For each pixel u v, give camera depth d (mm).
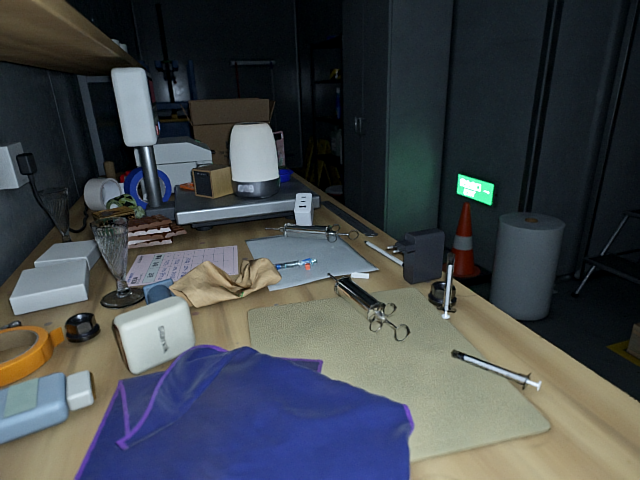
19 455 380
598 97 2162
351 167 3323
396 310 594
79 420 418
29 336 540
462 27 2521
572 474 343
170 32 5215
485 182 2485
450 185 2860
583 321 2087
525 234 1962
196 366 480
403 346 512
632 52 2066
